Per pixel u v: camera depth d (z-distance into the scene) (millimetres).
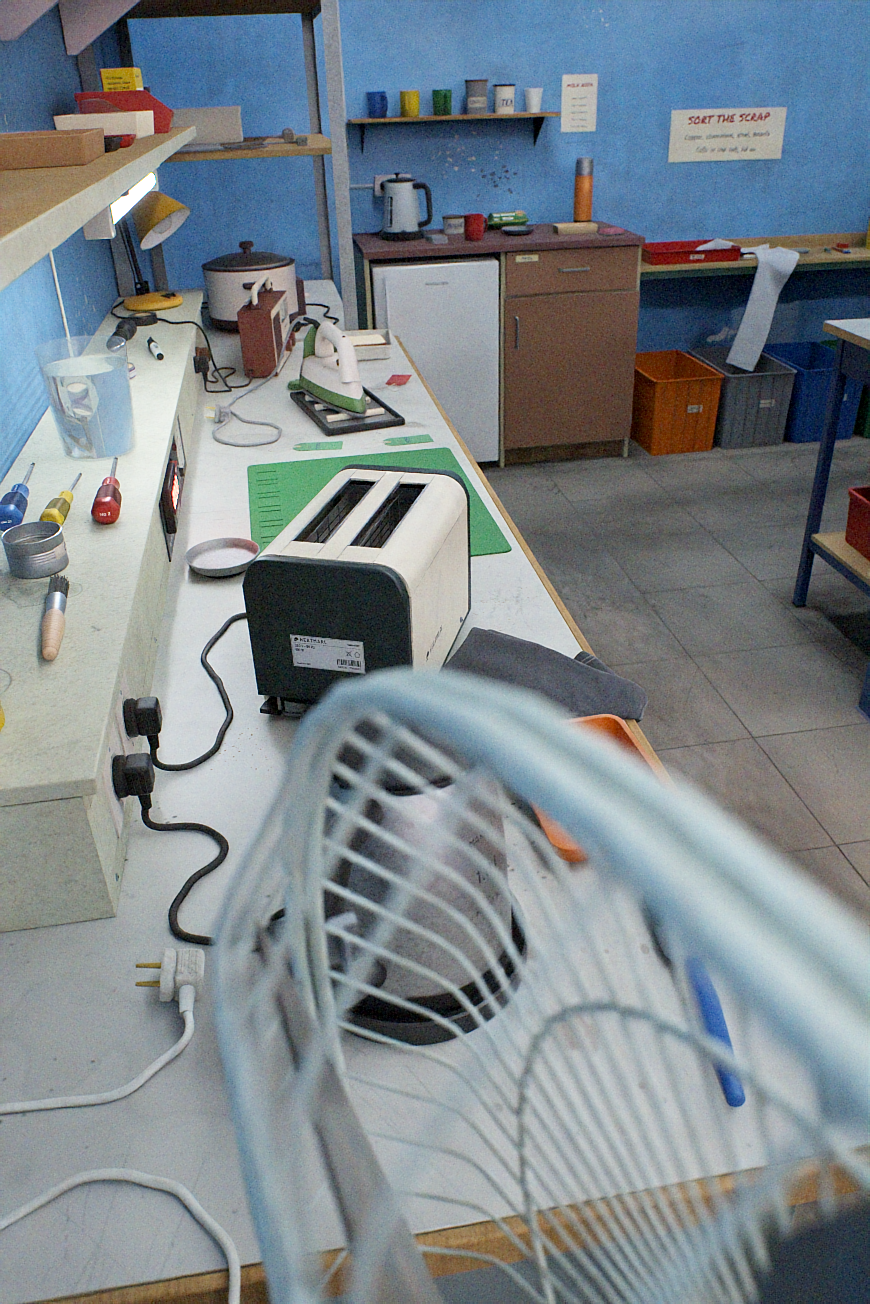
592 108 3946
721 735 2411
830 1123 65
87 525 1114
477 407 3946
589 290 3791
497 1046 90
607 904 769
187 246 3954
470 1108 618
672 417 4113
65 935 756
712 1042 170
